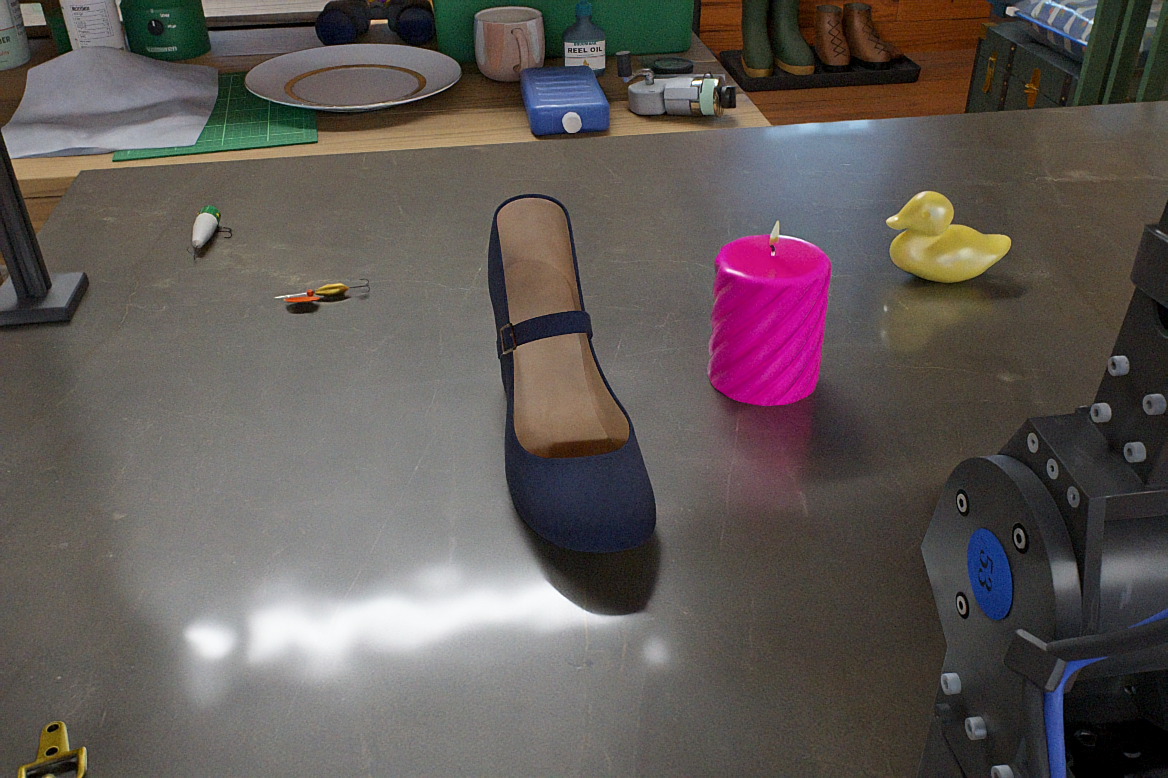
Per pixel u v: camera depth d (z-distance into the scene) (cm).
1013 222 90.6
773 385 66.8
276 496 60.6
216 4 173.7
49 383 71.0
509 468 58.6
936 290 80.4
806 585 54.0
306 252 87.4
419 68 138.6
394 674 49.4
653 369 71.5
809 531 57.4
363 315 78.3
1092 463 30.1
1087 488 29.2
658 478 61.5
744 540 56.9
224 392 69.8
